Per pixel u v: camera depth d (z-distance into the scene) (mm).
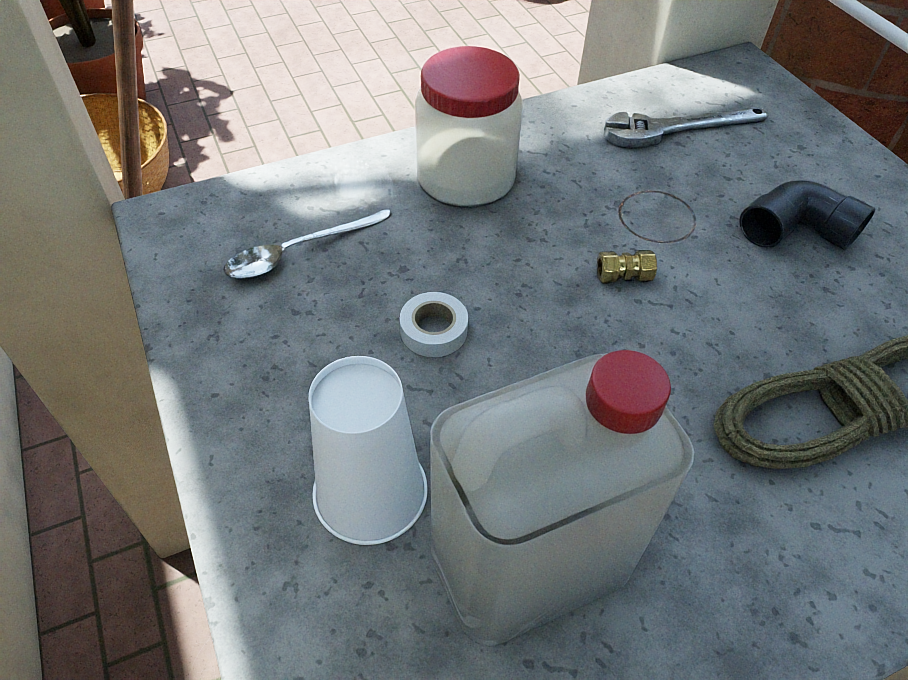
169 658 1278
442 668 503
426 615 525
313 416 468
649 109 909
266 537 559
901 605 534
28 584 1332
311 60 2447
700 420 629
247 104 2289
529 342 679
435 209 790
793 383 628
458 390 645
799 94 933
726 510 578
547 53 2494
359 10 2653
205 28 2563
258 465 597
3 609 1195
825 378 631
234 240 757
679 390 648
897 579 546
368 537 553
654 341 682
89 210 789
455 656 508
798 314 705
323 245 754
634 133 853
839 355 675
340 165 833
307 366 659
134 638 1298
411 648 511
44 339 891
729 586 541
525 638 516
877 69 1661
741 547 559
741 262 747
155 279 721
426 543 558
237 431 616
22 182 736
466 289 719
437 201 798
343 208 789
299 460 600
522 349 674
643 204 800
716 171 836
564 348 676
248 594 532
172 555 1392
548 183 819
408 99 2317
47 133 711
